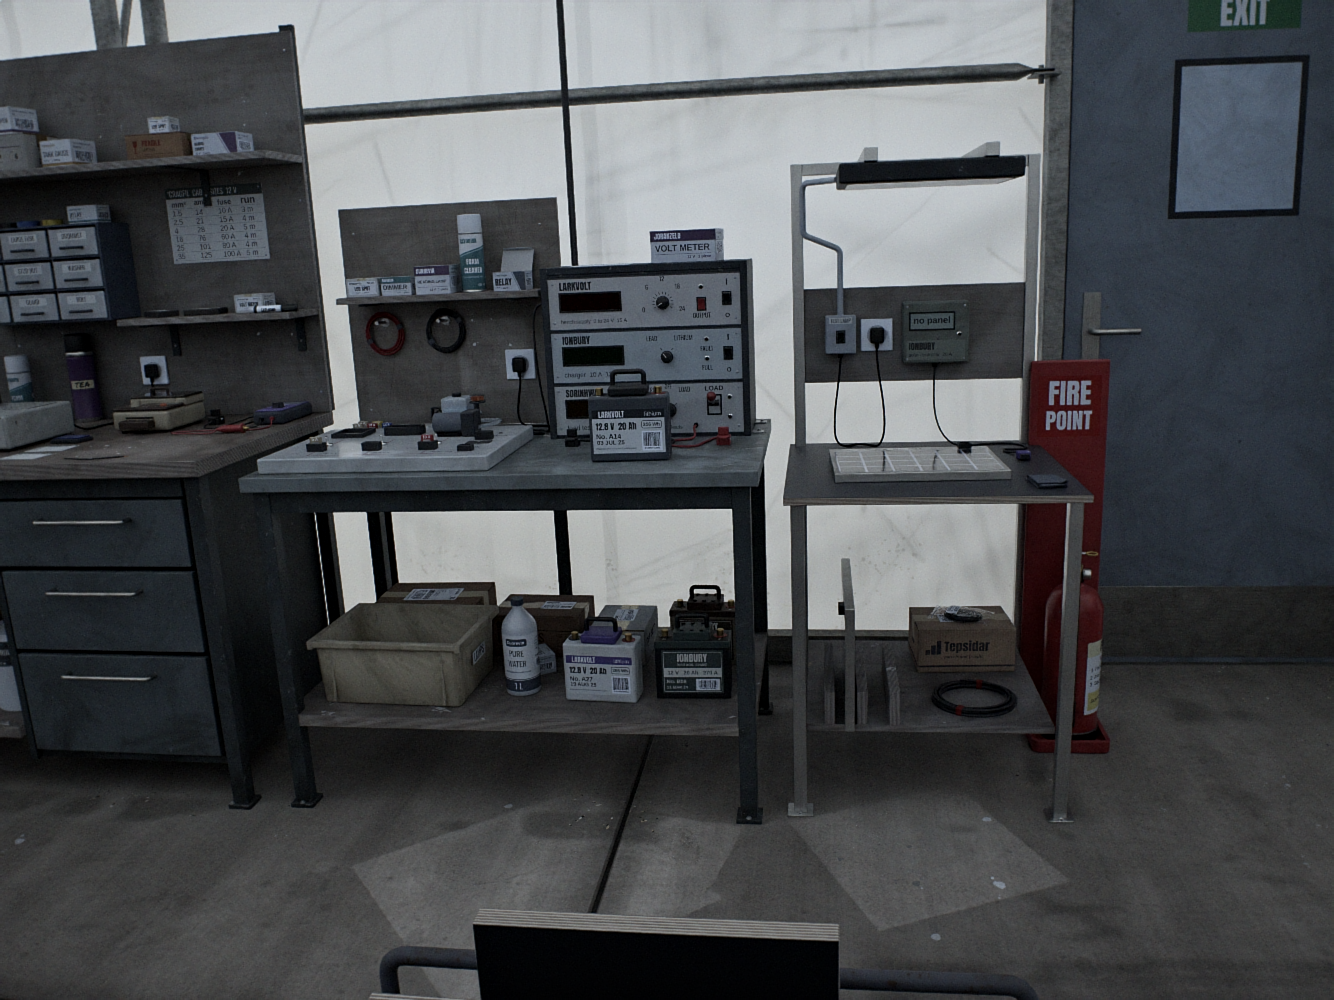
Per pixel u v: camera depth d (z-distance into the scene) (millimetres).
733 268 2625
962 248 3138
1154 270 3029
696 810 2584
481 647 2739
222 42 2899
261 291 3055
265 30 3250
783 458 3359
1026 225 2723
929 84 2942
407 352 3061
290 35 2876
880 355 2851
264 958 2085
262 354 3101
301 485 2445
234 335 3098
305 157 2967
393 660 2614
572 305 2699
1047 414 2789
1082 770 2684
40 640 2663
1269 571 3188
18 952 2119
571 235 2967
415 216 2964
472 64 3196
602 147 3213
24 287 2990
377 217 2979
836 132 3110
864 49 3043
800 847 2405
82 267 2952
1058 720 2413
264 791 2758
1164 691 3117
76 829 2595
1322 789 2526
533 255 2947
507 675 2676
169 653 3146
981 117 3047
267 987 1999
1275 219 2953
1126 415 3136
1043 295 3076
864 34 3033
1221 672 3228
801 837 2445
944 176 2309
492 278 2977
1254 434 3100
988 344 2807
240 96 2928
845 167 2332
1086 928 2069
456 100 3107
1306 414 3066
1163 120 2932
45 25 3339
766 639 3023
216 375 3135
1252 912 2085
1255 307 3016
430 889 2301
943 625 2786
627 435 2439
